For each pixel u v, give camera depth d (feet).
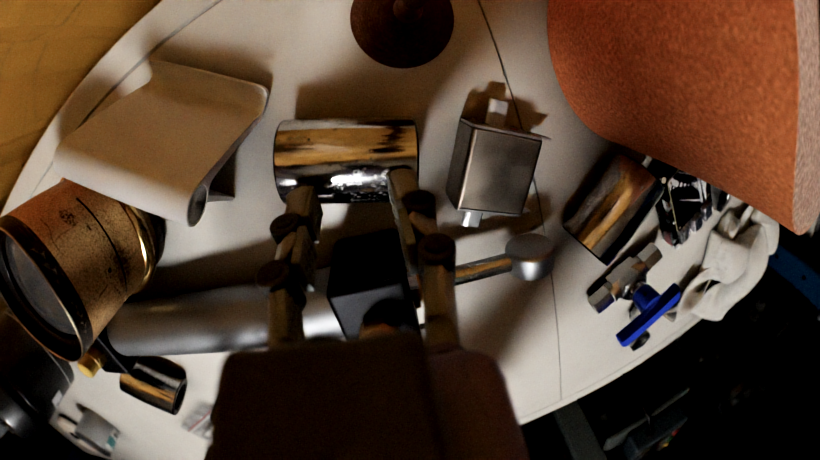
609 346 1.004
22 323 0.328
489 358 0.188
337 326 0.571
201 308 0.587
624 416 1.869
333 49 0.520
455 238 0.713
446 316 0.263
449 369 0.179
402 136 0.469
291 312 0.294
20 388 0.423
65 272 0.326
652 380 7.714
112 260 0.448
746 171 0.218
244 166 0.600
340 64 0.534
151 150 0.359
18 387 0.415
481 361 0.182
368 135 0.466
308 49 0.516
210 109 0.483
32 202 0.323
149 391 0.742
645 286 0.681
